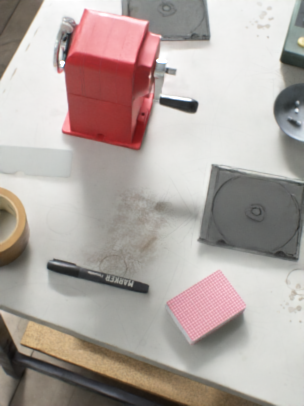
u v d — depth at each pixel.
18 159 1.092
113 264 1.026
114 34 0.968
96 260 1.028
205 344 0.982
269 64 1.187
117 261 1.028
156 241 1.044
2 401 1.671
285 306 1.010
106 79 0.970
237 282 1.022
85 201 1.066
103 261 1.027
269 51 1.198
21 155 1.095
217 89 1.161
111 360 1.533
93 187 1.077
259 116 1.143
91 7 1.222
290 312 1.007
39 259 1.025
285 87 1.169
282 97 1.133
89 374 1.707
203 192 1.081
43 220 1.051
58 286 1.009
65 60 0.979
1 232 1.040
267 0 1.245
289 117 1.124
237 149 1.115
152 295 1.009
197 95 1.155
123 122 1.053
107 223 1.053
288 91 1.136
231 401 1.507
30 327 1.556
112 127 1.072
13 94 1.141
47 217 1.053
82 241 1.039
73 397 1.682
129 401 1.516
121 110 1.027
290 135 1.098
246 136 1.126
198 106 1.057
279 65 1.187
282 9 1.238
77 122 1.082
